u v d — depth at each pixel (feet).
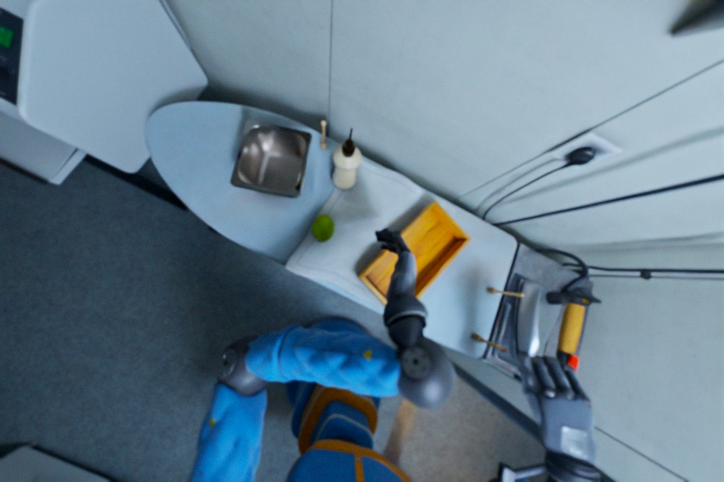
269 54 2.064
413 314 0.923
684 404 1.536
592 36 1.051
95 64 1.678
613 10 0.956
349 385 0.868
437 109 1.787
